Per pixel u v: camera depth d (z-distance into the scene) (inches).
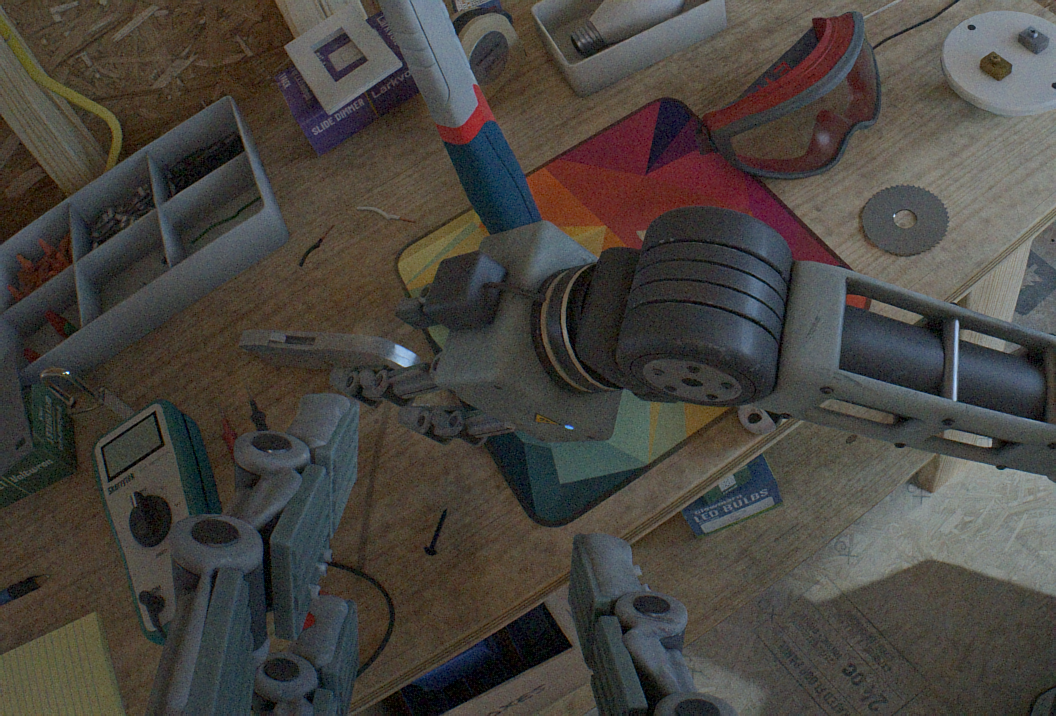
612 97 27.61
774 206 24.32
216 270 21.40
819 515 40.69
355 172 25.29
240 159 23.73
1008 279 33.87
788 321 14.18
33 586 13.52
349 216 23.99
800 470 42.55
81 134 25.04
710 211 14.26
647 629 5.60
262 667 4.60
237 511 4.15
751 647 42.34
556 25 29.72
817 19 27.41
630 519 17.75
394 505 17.52
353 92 24.62
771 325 13.66
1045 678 40.39
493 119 18.92
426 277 22.43
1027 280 60.68
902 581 45.30
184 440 16.80
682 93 27.69
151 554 14.15
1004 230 23.60
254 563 3.54
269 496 4.25
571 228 23.77
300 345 19.29
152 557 14.10
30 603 13.34
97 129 26.32
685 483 18.46
